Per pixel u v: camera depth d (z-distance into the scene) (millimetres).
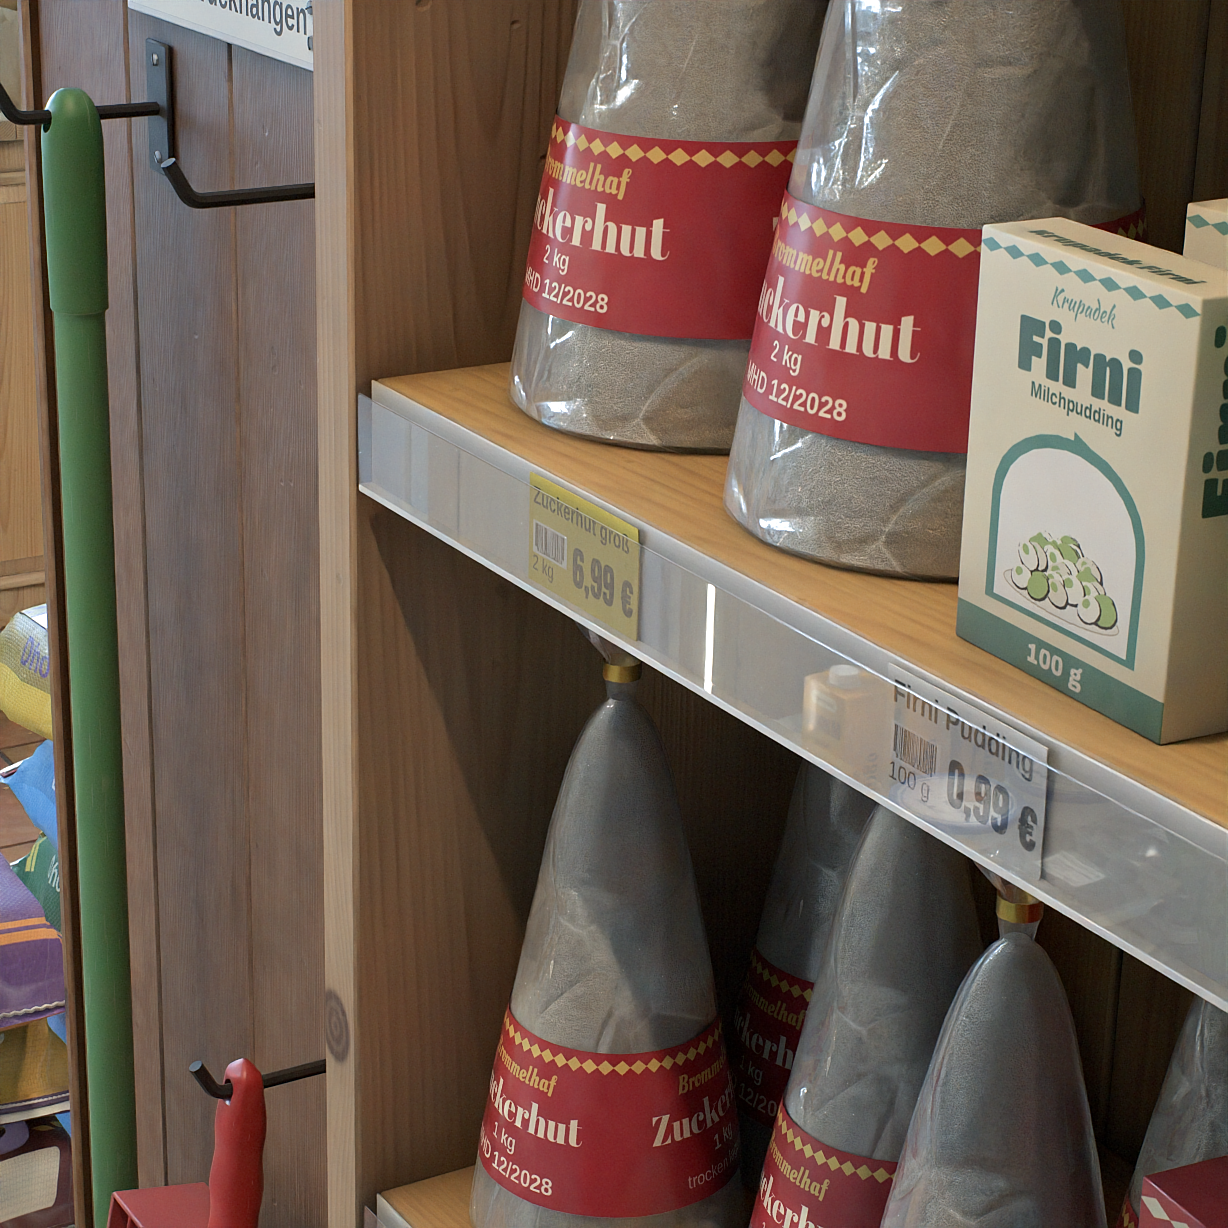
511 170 989
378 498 981
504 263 999
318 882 1287
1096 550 699
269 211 1217
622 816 1002
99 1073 1429
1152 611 682
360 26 943
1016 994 829
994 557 736
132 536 1421
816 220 798
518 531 908
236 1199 1250
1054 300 698
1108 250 695
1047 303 701
